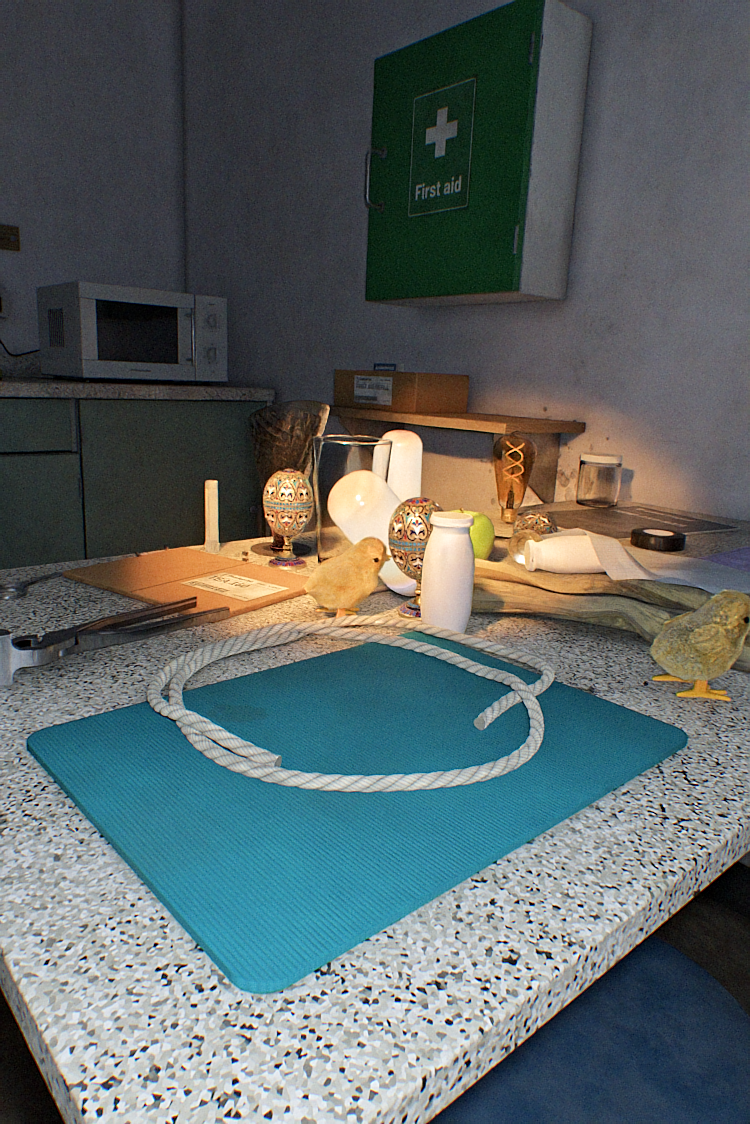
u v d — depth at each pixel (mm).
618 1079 555
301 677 533
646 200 1393
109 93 2420
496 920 308
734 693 552
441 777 394
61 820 363
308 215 2139
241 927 291
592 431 1538
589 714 494
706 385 1352
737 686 565
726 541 1111
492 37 1401
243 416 2303
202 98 2477
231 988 269
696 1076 559
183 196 2646
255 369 2440
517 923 307
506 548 998
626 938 318
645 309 1420
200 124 2505
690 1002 626
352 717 474
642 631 651
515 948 294
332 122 2014
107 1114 222
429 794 391
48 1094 1014
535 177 1409
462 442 1808
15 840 346
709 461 1365
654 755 443
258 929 291
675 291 1373
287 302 2265
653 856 355
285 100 2152
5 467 1892
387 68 1610
